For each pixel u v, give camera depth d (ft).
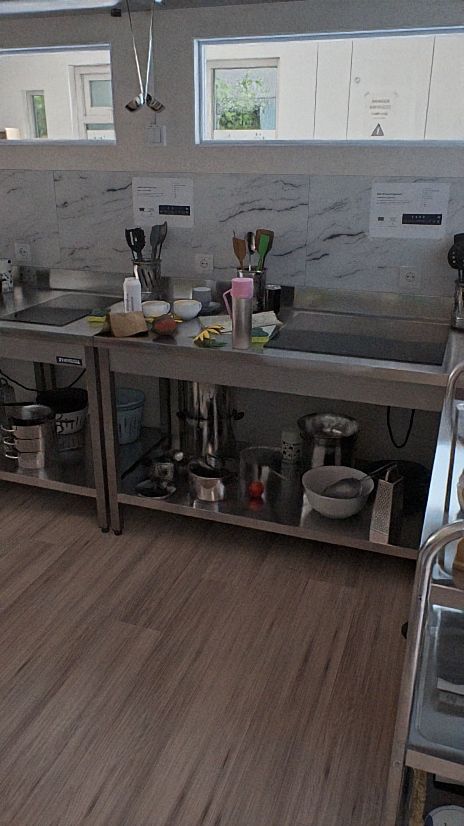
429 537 3.119
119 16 8.745
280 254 9.220
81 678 6.663
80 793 5.485
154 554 8.676
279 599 7.827
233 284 7.293
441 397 6.896
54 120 18.429
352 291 8.986
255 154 8.884
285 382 7.438
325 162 8.618
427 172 8.250
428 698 3.992
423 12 7.671
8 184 10.291
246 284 7.246
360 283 8.986
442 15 7.618
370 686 6.576
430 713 3.887
